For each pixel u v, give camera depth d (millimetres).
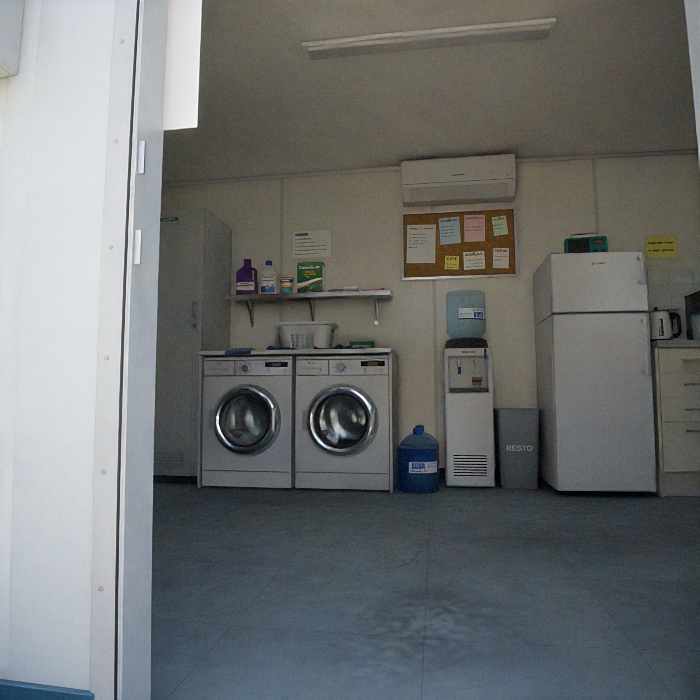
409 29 2508
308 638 1324
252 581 1734
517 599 1568
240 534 2322
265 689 1088
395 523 2519
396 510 2802
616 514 2652
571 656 1215
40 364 927
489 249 3895
